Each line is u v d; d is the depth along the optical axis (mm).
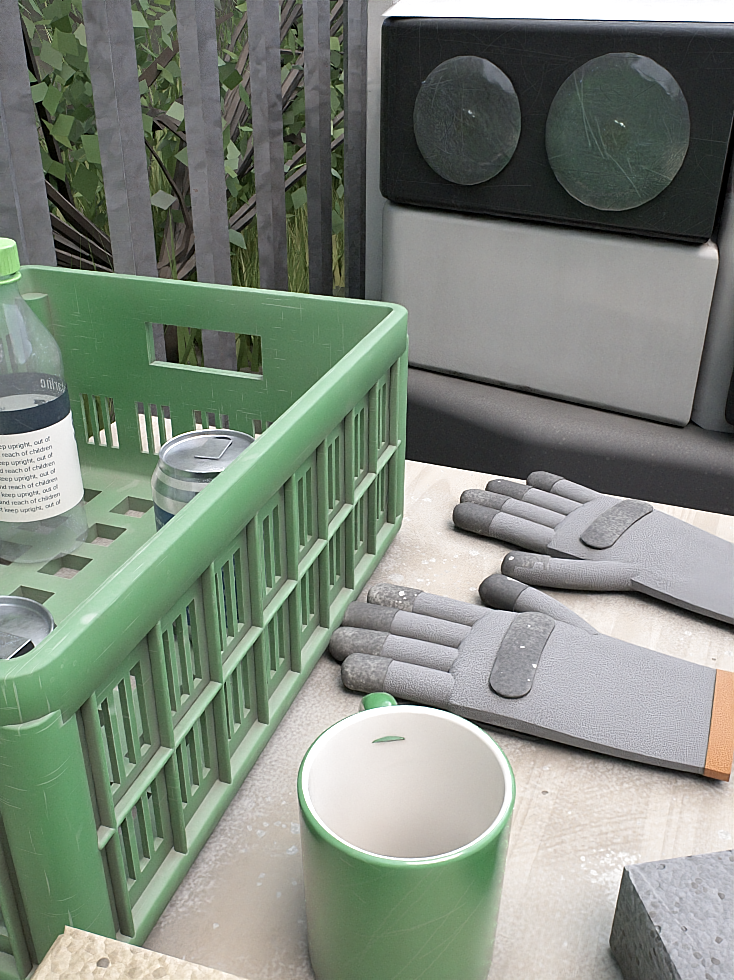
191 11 956
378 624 559
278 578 474
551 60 840
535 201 900
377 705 392
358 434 560
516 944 391
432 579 632
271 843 436
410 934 326
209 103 1026
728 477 887
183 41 966
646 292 884
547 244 917
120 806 346
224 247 1104
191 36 966
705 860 369
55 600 586
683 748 471
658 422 939
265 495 421
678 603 593
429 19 891
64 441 600
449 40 883
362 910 325
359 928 330
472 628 551
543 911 405
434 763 385
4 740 287
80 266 2383
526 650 520
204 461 507
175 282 647
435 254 987
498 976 378
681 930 341
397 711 376
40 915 326
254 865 425
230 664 419
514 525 659
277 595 467
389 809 400
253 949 388
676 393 908
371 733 378
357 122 1413
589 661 521
